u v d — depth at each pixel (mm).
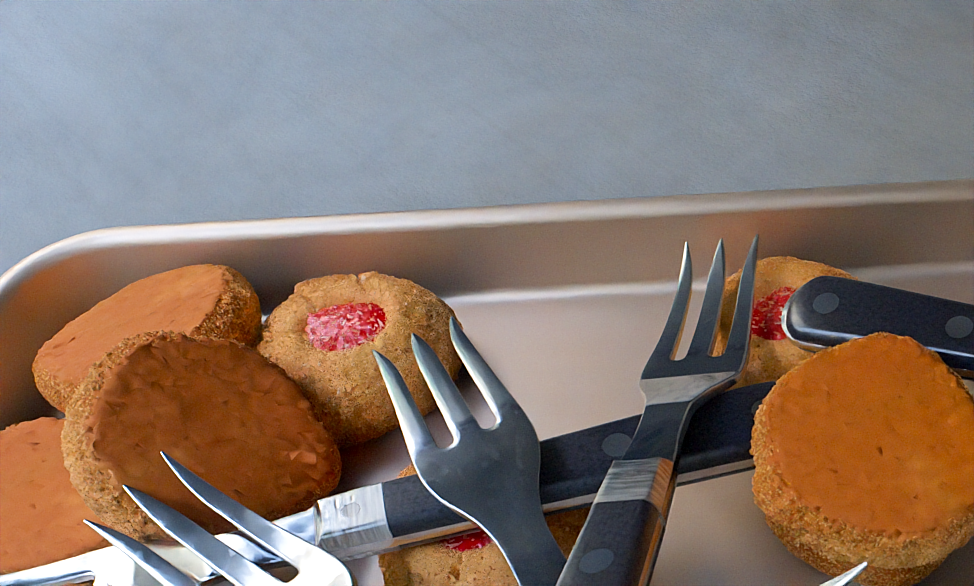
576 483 244
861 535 225
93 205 350
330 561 228
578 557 208
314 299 292
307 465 264
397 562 250
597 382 303
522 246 313
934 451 235
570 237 312
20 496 253
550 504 245
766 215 312
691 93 381
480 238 310
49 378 276
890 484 230
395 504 238
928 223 317
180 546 238
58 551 244
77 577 236
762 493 230
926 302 269
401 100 381
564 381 304
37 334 299
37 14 414
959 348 261
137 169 360
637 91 382
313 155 364
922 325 266
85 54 399
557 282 321
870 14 409
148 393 245
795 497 226
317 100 381
